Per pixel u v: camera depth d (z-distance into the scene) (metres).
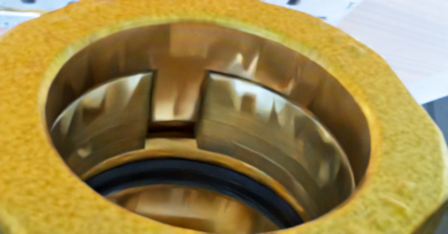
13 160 0.067
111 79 0.091
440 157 0.076
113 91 0.092
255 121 0.098
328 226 0.067
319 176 0.092
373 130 0.079
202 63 0.094
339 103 0.086
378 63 0.088
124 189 0.105
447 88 0.344
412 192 0.072
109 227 0.063
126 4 0.089
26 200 0.064
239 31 0.091
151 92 0.098
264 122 0.097
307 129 0.093
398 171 0.074
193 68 0.094
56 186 0.065
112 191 0.103
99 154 0.097
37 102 0.074
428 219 0.070
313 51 0.088
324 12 0.193
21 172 0.066
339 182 0.089
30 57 0.079
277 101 0.094
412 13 0.256
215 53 0.093
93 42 0.084
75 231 0.062
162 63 0.093
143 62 0.092
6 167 0.066
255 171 0.103
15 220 0.062
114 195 0.104
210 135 0.100
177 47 0.092
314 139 0.092
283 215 0.102
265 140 0.099
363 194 0.071
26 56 0.079
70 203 0.064
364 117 0.081
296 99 0.092
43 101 0.075
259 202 0.104
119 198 0.105
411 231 0.068
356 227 0.067
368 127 0.080
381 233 0.067
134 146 0.100
